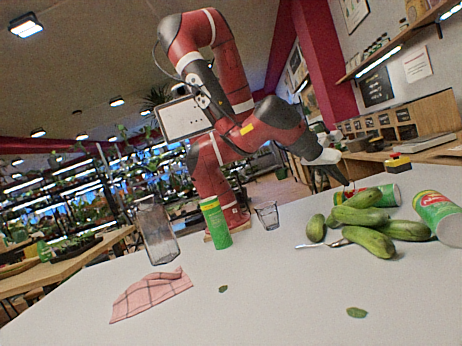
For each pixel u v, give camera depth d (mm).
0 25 2457
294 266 622
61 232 4467
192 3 3122
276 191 5684
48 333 723
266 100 659
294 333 413
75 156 9701
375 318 388
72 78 3906
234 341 442
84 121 6070
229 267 743
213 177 1048
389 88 2423
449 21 1600
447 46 1672
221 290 627
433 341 323
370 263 529
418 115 1672
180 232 4159
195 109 1070
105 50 3472
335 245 639
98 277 1092
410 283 434
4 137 5239
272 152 9781
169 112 1067
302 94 5511
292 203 1194
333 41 3132
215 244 909
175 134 1075
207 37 836
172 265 924
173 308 622
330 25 3113
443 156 1209
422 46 1876
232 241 922
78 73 3822
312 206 1044
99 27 2971
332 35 3125
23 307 3690
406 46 2036
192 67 757
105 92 4838
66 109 4998
